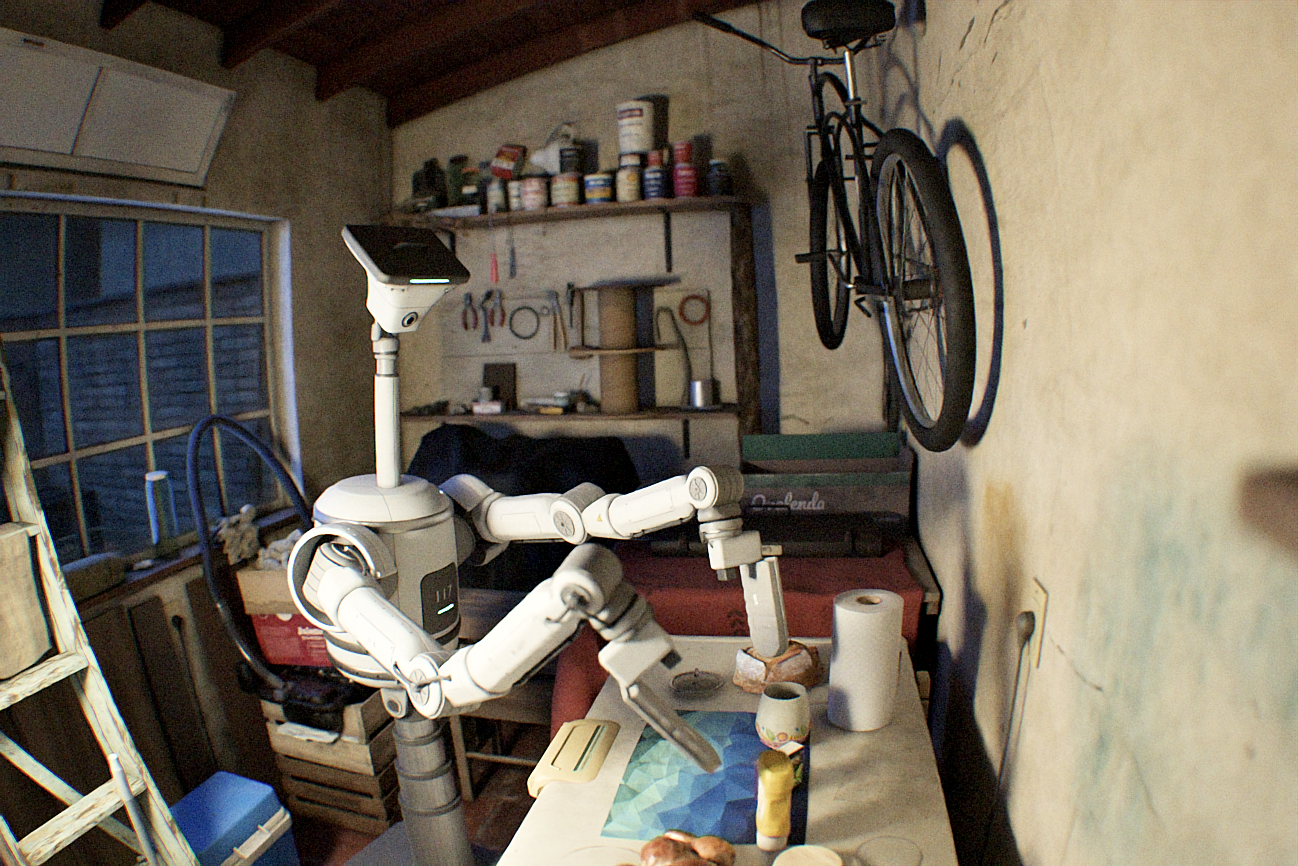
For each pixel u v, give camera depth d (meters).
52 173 1.539
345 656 1.552
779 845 0.967
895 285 1.533
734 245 3.002
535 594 0.972
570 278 3.372
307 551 1.446
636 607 0.938
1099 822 0.672
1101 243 0.766
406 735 1.666
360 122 3.147
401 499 1.557
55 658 1.212
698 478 1.273
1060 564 0.938
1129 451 0.711
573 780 1.178
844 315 2.814
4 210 1.459
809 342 3.217
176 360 3.867
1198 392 0.548
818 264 2.325
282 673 2.362
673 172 3.014
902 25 2.073
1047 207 0.957
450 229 3.119
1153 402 0.647
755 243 3.206
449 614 1.632
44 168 1.542
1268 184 0.399
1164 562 0.610
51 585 1.245
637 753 1.266
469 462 2.796
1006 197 1.173
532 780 1.195
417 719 1.661
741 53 3.104
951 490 1.791
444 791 1.690
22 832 1.238
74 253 5.607
